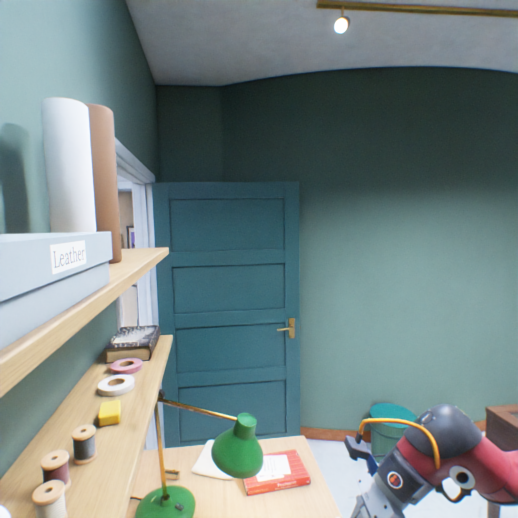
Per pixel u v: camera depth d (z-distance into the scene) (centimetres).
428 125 242.2
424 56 223.5
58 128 56.6
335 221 251.3
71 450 60.3
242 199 229.4
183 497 103.3
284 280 238.4
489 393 275.5
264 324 240.0
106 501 49.0
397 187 245.9
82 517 46.4
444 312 258.5
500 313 270.7
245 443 85.8
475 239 256.9
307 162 250.3
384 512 57.0
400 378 261.1
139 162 174.9
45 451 60.2
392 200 246.9
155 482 113.5
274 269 236.8
